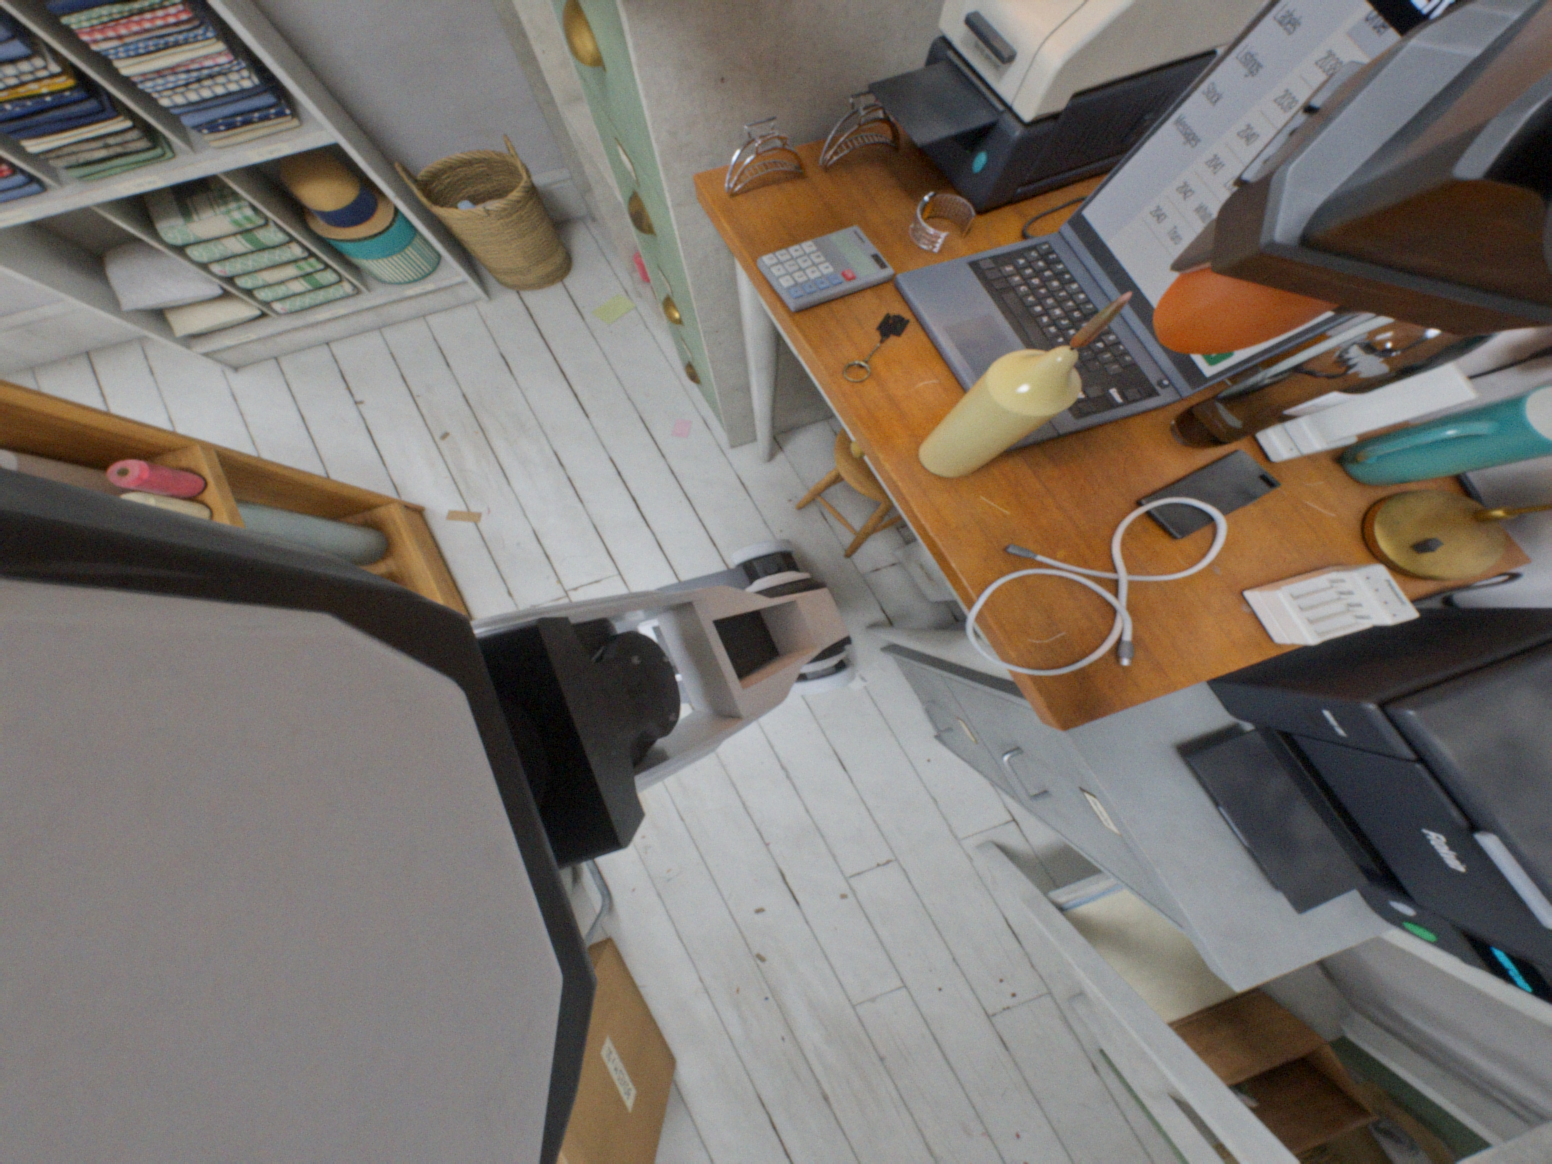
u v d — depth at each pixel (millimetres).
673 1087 923
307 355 1196
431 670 66
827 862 995
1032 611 351
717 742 238
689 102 377
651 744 224
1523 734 265
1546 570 366
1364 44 230
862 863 994
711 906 979
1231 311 142
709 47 346
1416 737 272
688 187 448
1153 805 383
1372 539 354
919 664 786
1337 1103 691
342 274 1084
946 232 383
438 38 859
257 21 716
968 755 820
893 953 965
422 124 974
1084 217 368
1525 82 64
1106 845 467
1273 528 363
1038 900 801
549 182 1160
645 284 1136
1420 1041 738
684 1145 906
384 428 1163
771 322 588
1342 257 97
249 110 751
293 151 799
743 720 259
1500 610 344
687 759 221
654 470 1146
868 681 1059
